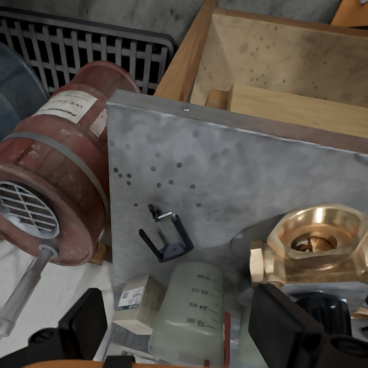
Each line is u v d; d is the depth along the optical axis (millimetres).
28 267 791
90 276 786
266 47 537
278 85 589
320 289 199
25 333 670
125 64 784
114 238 356
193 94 657
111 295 753
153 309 417
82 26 654
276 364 81
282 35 514
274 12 606
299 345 69
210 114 185
